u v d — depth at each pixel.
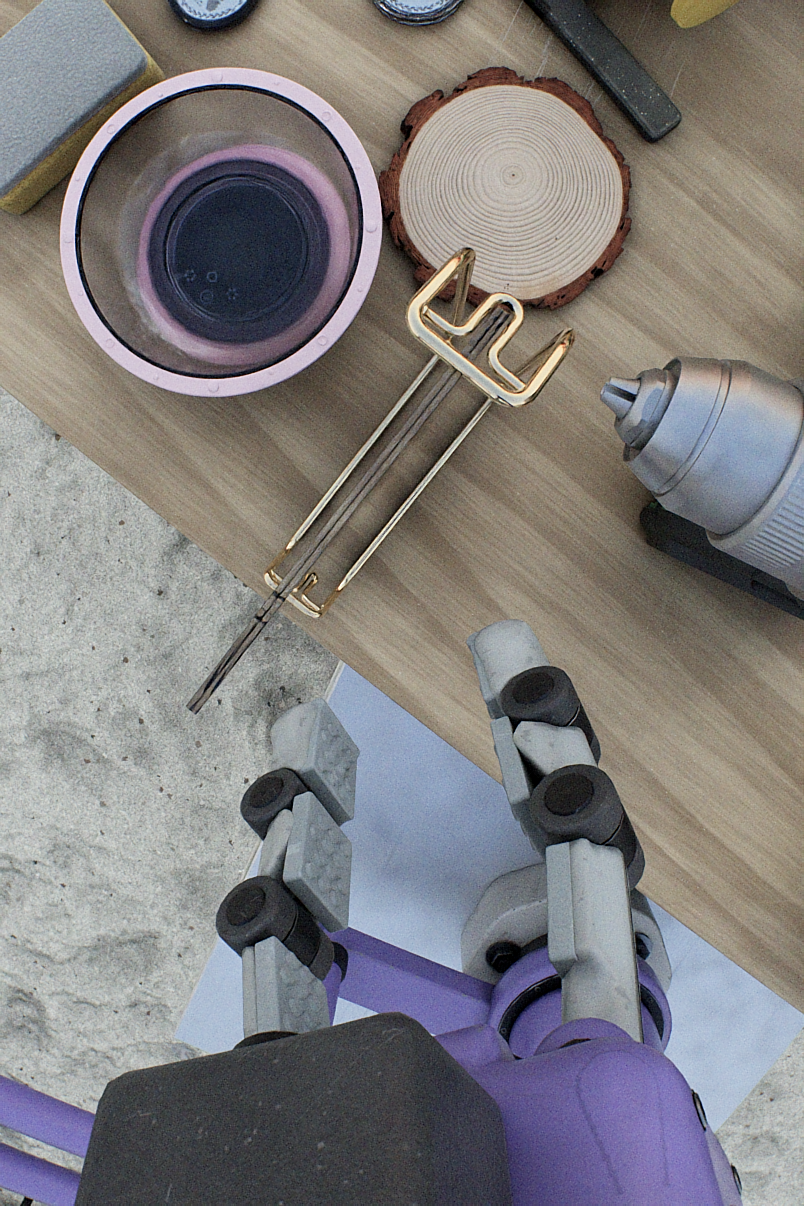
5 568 1.184
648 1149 0.056
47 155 0.327
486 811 0.532
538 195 0.334
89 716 1.223
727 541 0.168
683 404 0.156
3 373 0.377
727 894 0.404
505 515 0.372
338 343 0.362
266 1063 0.056
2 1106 0.250
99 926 1.308
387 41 0.330
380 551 0.381
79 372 0.374
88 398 0.377
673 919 0.539
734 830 0.396
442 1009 0.468
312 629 0.392
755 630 0.373
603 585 0.375
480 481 0.370
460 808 0.534
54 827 1.273
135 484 0.384
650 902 0.538
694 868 0.402
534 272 0.341
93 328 0.314
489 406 0.358
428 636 0.387
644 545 0.369
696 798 0.394
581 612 0.379
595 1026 0.078
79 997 1.348
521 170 0.332
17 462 1.147
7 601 1.195
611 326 0.350
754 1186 1.337
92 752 1.236
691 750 0.389
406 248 0.344
